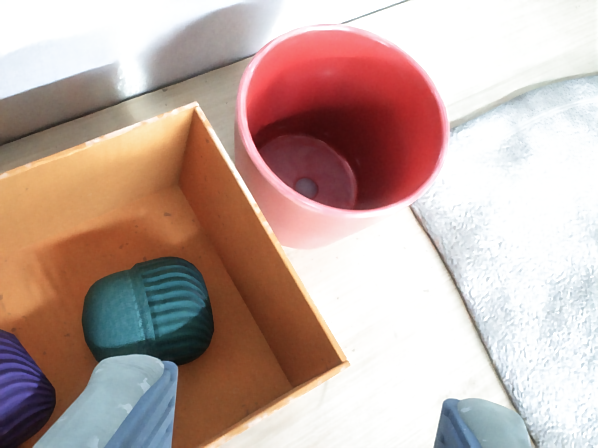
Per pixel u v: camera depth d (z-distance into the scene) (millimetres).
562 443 386
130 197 365
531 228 436
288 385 359
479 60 483
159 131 310
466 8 498
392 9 479
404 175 354
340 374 372
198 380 348
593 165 470
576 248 440
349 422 364
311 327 296
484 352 400
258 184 312
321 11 435
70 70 346
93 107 391
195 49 393
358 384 373
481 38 491
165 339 311
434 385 384
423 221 416
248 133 302
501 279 415
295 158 405
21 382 289
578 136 475
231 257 355
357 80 366
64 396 329
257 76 324
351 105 383
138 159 326
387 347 385
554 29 514
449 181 432
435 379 386
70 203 330
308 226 325
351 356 377
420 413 376
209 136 305
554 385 398
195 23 368
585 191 460
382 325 389
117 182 337
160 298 314
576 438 390
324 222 311
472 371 393
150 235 369
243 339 362
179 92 410
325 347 291
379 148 385
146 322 309
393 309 395
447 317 402
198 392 346
